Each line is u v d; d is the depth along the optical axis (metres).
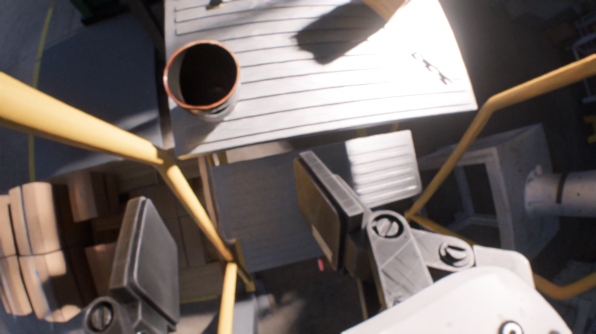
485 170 1.226
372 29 0.371
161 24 1.018
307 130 0.340
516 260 0.053
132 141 0.194
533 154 0.564
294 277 1.021
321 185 0.078
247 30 0.336
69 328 0.814
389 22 0.346
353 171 0.594
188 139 0.312
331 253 0.080
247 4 0.343
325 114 0.343
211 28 0.329
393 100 0.365
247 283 0.838
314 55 0.348
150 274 0.061
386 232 0.063
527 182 0.542
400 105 0.363
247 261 0.772
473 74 1.274
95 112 0.879
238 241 0.847
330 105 0.348
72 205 0.648
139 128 0.908
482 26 1.347
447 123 1.203
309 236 0.808
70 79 0.864
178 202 0.846
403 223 0.063
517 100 0.306
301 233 0.802
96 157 0.868
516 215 0.533
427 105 0.371
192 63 0.256
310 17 0.354
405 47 0.375
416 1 0.395
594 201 0.317
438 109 0.378
